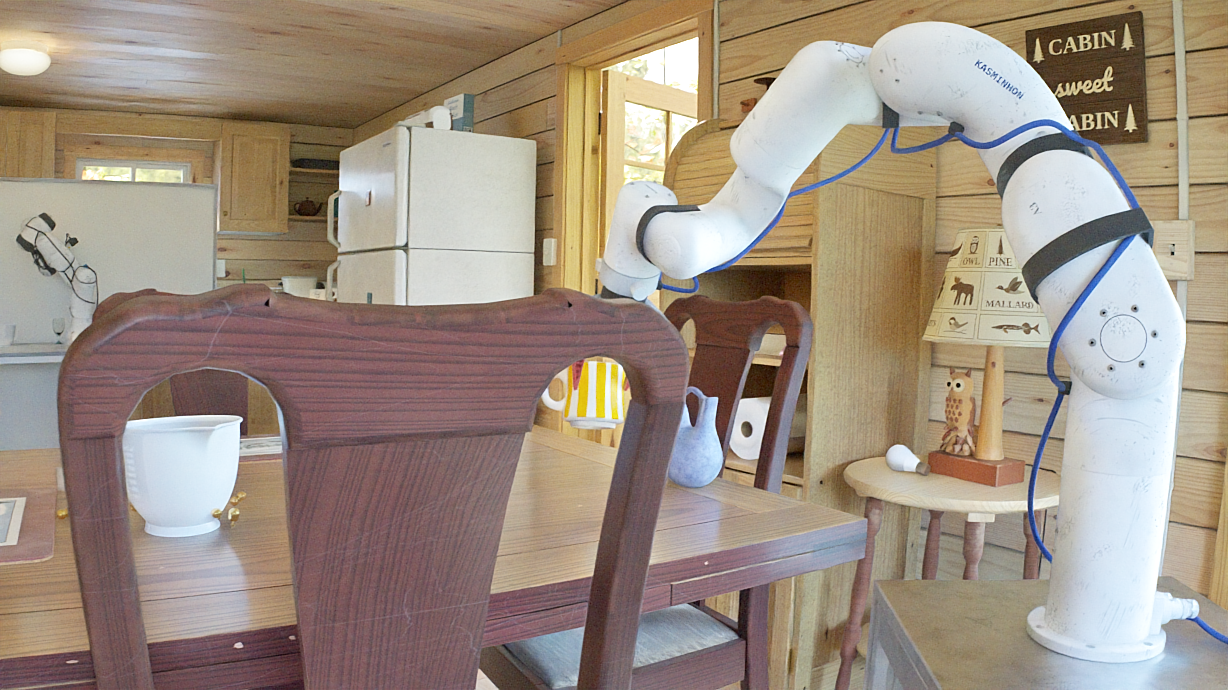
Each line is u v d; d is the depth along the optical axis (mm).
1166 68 1623
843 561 992
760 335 1503
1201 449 1607
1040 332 1600
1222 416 1568
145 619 624
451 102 4068
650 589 835
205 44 3688
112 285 4490
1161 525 628
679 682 1330
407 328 506
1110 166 595
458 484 573
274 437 1452
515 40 3808
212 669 609
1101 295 565
